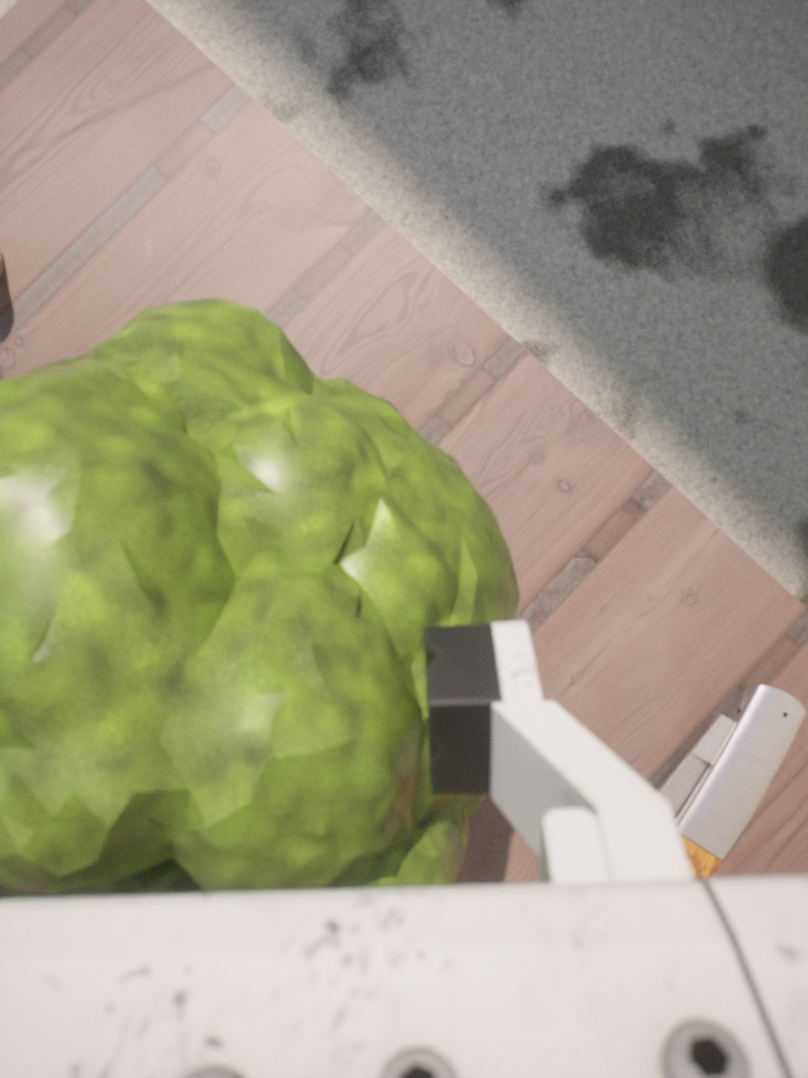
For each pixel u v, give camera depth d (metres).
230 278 0.255
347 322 0.253
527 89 1.114
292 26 1.126
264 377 0.147
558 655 0.244
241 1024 0.068
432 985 0.070
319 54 1.123
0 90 0.261
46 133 0.259
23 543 0.104
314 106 1.117
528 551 0.246
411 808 0.140
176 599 0.112
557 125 1.109
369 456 0.140
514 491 0.248
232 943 0.074
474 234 1.099
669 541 0.246
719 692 0.242
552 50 1.118
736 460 1.069
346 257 0.255
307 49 1.123
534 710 0.106
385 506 0.138
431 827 0.147
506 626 0.119
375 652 0.123
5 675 0.102
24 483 0.106
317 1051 0.066
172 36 0.261
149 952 0.074
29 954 0.074
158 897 0.080
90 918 0.077
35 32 0.262
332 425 0.137
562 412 0.250
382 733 0.118
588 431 0.249
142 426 0.122
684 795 0.234
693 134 1.106
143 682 0.108
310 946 0.073
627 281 1.091
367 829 0.119
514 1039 0.066
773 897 0.075
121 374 0.133
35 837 0.104
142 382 0.136
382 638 0.127
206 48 1.126
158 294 0.254
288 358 0.155
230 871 0.115
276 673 0.112
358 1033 0.067
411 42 1.122
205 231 0.256
